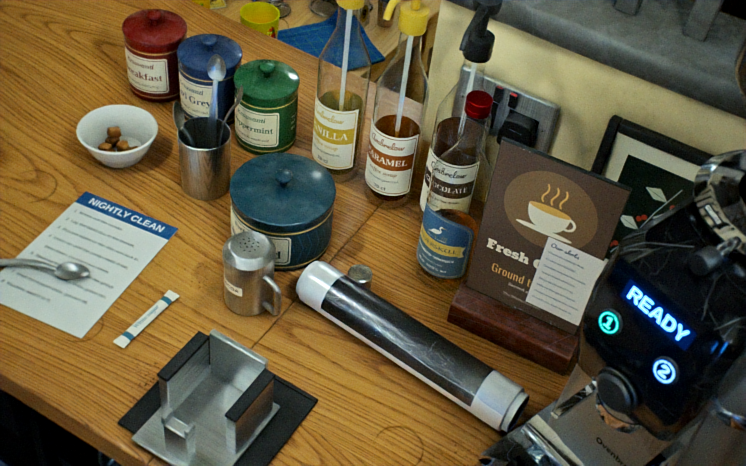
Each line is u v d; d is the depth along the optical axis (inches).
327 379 44.01
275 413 41.99
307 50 80.54
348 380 44.10
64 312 45.12
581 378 35.46
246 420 39.48
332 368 44.50
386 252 50.40
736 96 41.93
